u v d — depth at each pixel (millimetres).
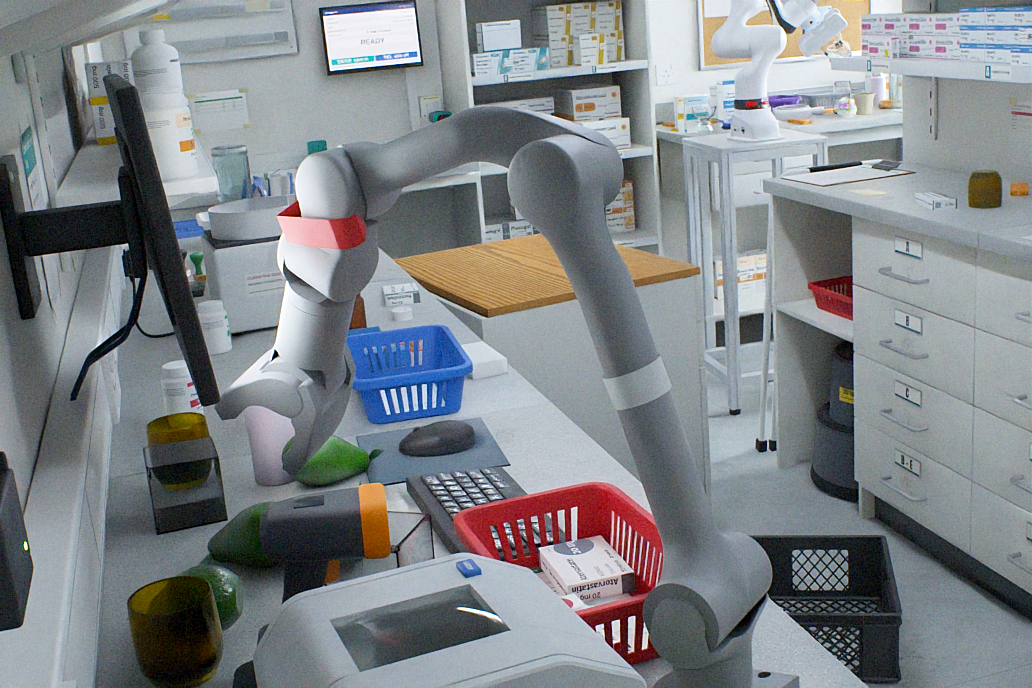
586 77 5178
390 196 1066
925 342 3010
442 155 992
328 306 1115
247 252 2314
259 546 1309
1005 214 2864
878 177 3497
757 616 996
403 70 4961
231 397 1199
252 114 4833
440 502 1434
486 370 1960
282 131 4882
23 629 792
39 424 1190
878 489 3333
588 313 953
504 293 3108
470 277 3321
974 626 2867
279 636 874
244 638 1196
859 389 3348
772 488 3753
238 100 4801
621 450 3224
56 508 994
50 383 1335
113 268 2146
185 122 1647
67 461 1103
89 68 2229
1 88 1305
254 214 2316
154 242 1082
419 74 4984
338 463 1544
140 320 2554
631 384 947
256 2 4699
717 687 975
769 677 1002
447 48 4837
